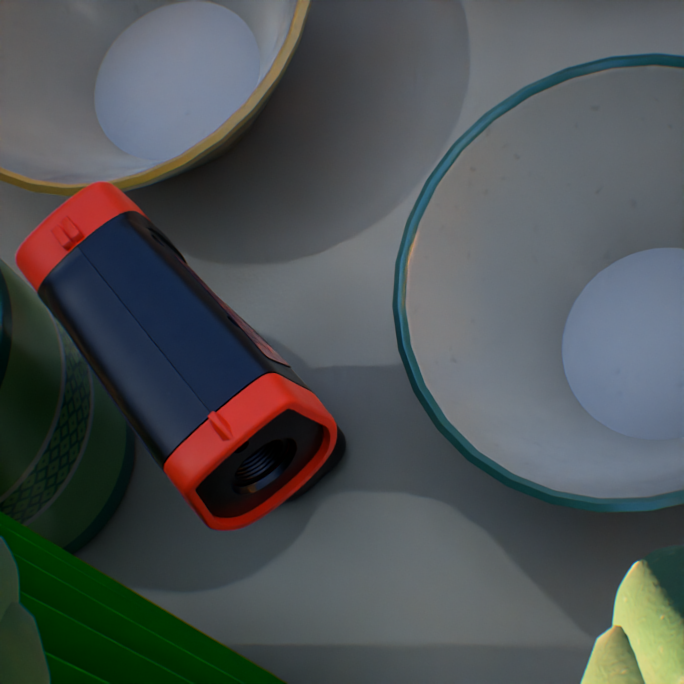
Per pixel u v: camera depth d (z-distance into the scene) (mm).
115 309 495
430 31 676
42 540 437
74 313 499
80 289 500
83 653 391
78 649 389
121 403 488
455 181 587
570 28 660
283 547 626
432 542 612
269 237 667
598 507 534
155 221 682
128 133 690
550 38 661
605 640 130
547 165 597
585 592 592
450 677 595
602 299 616
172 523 641
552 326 613
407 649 602
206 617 626
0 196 706
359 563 617
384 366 638
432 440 624
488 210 595
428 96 667
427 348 573
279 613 619
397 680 600
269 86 613
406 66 674
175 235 678
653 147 594
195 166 646
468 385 576
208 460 473
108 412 629
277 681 574
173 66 694
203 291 495
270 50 665
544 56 659
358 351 642
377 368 638
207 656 497
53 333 594
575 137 594
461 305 589
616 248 616
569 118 590
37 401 577
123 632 427
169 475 479
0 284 562
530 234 604
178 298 491
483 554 606
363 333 644
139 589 636
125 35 705
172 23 701
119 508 648
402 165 661
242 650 618
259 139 681
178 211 681
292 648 614
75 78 697
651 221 610
